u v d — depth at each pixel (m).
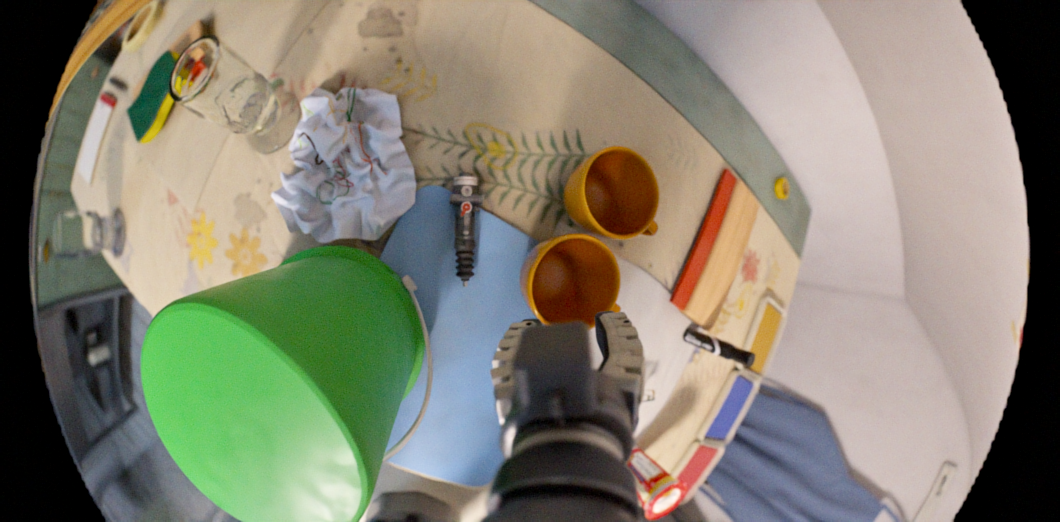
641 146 0.353
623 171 0.298
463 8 0.278
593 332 0.350
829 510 0.350
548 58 0.311
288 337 0.091
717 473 0.778
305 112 0.213
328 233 0.249
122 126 0.130
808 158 0.429
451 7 0.274
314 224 0.236
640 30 0.350
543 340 0.086
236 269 0.229
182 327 0.069
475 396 0.311
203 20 0.164
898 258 0.394
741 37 0.315
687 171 0.378
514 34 0.298
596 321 0.175
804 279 0.856
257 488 0.078
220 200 0.217
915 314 0.400
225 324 0.077
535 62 0.308
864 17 0.121
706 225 0.372
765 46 0.300
